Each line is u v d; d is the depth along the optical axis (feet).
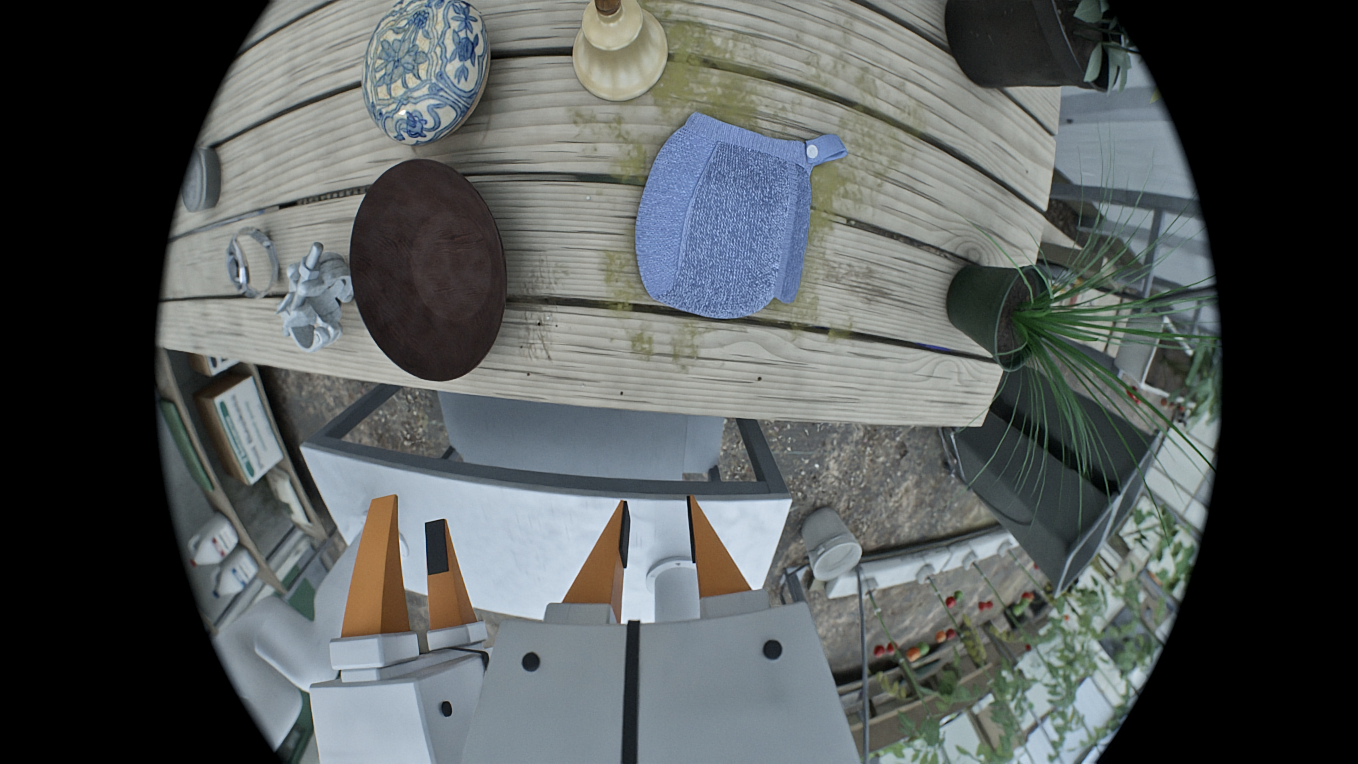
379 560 0.337
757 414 1.154
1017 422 3.371
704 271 0.863
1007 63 0.540
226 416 2.231
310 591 4.447
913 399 1.200
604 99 0.749
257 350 0.841
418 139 0.581
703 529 0.509
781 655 0.268
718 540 0.486
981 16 0.507
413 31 0.429
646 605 1.904
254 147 0.540
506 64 0.673
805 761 0.180
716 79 0.750
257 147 0.545
